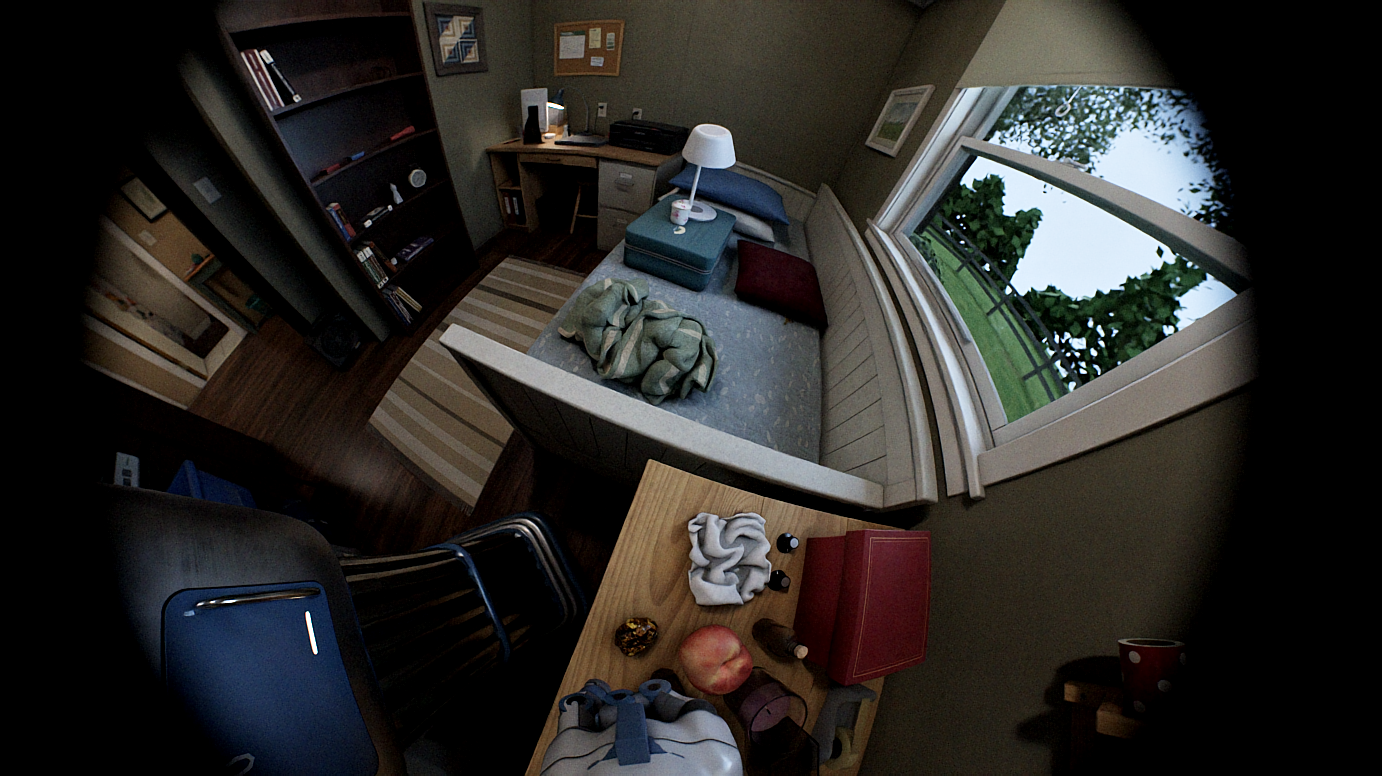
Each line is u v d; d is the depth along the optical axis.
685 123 1.329
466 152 1.099
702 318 0.868
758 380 0.779
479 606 0.328
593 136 1.438
